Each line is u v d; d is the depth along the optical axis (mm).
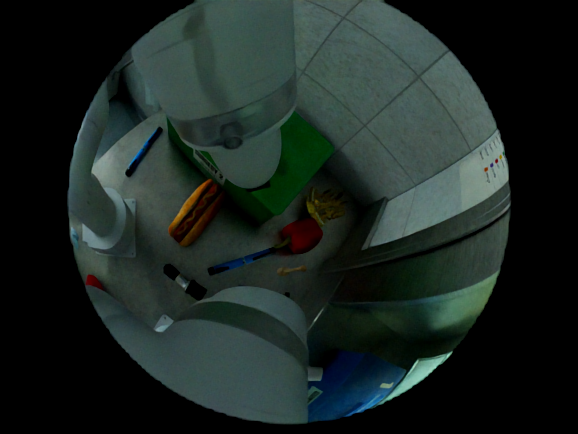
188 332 61
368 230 495
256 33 52
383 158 490
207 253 415
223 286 403
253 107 84
